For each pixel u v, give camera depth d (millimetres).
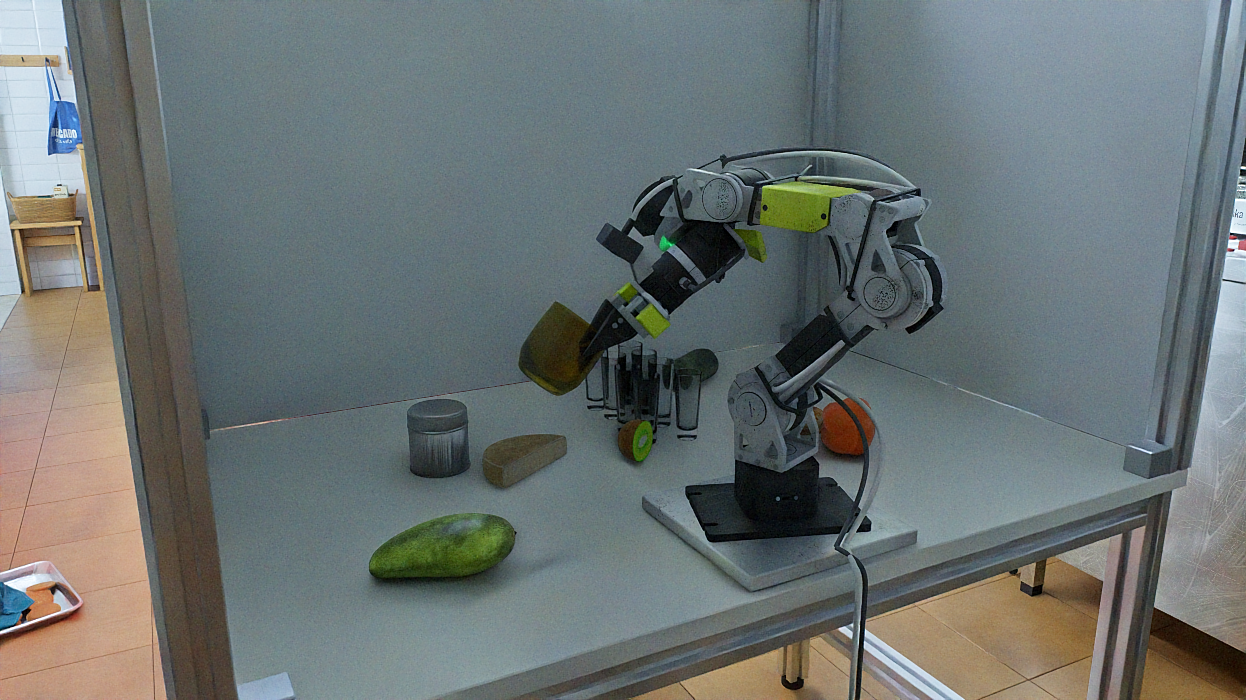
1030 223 1385
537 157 1515
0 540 2687
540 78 1487
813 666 2081
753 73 1668
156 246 597
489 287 1527
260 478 1204
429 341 1500
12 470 3184
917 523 1070
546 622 875
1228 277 1793
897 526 1023
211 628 669
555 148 1526
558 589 933
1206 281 1142
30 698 1986
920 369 1619
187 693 672
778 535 998
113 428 3576
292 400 1420
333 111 1353
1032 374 1415
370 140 1387
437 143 1434
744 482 1032
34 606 2311
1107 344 1299
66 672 2074
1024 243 1399
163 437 626
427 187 1442
